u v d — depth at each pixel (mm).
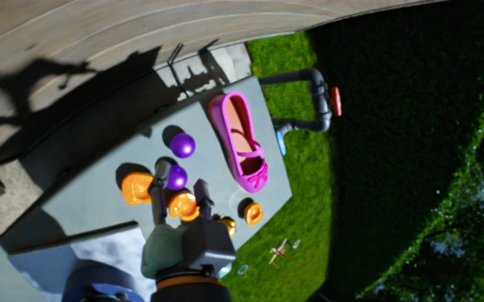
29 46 99
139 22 275
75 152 592
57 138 517
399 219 1964
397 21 905
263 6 491
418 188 1527
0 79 87
